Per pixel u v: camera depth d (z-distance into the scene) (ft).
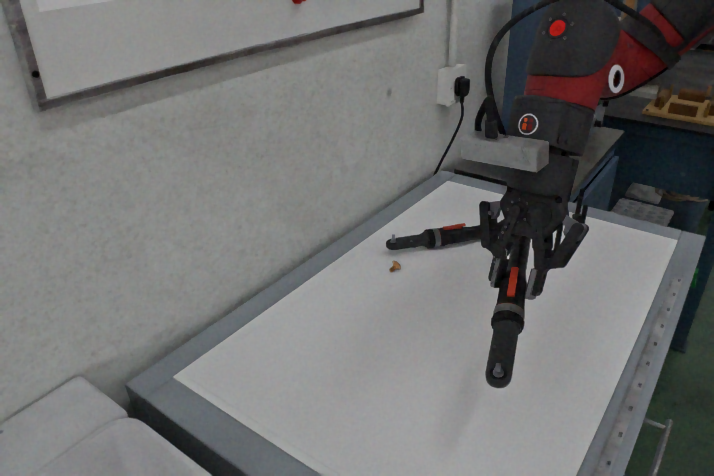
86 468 2.022
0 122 1.810
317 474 2.018
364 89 3.464
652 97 4.252
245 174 2.834
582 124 1.968
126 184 2.284
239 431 2.200
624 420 2.184
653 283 3.009
